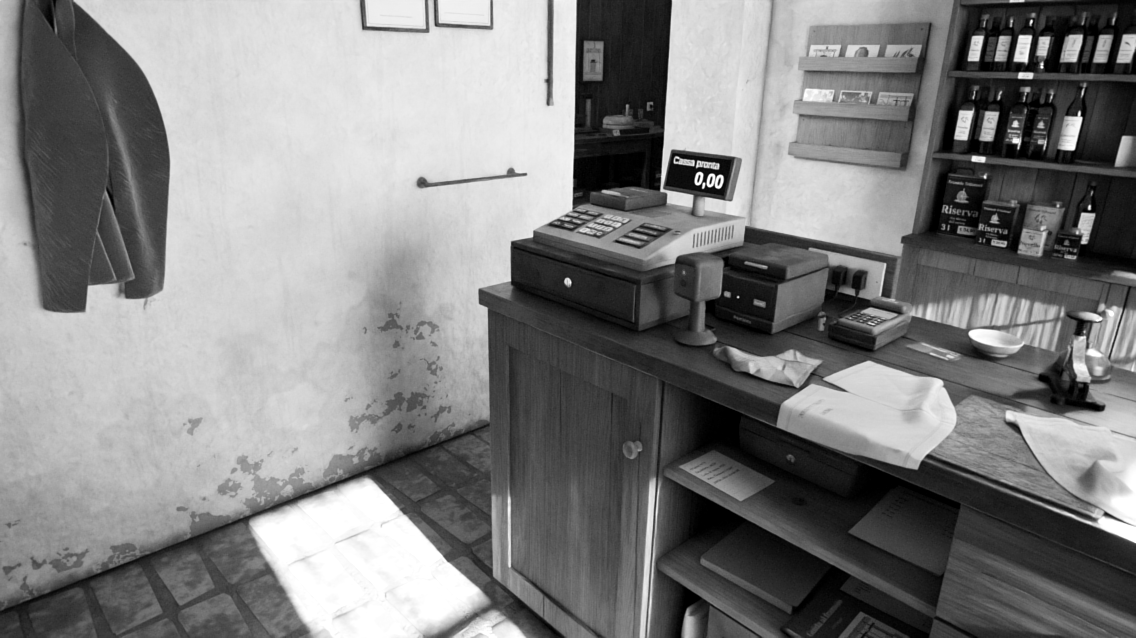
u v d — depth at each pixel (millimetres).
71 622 1893
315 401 2405
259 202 2112
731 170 1521
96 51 1693
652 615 1511
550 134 2793
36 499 1916
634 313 1393
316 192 2221
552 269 1543
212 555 2159
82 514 2004
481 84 2522
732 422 1528
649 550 1444
